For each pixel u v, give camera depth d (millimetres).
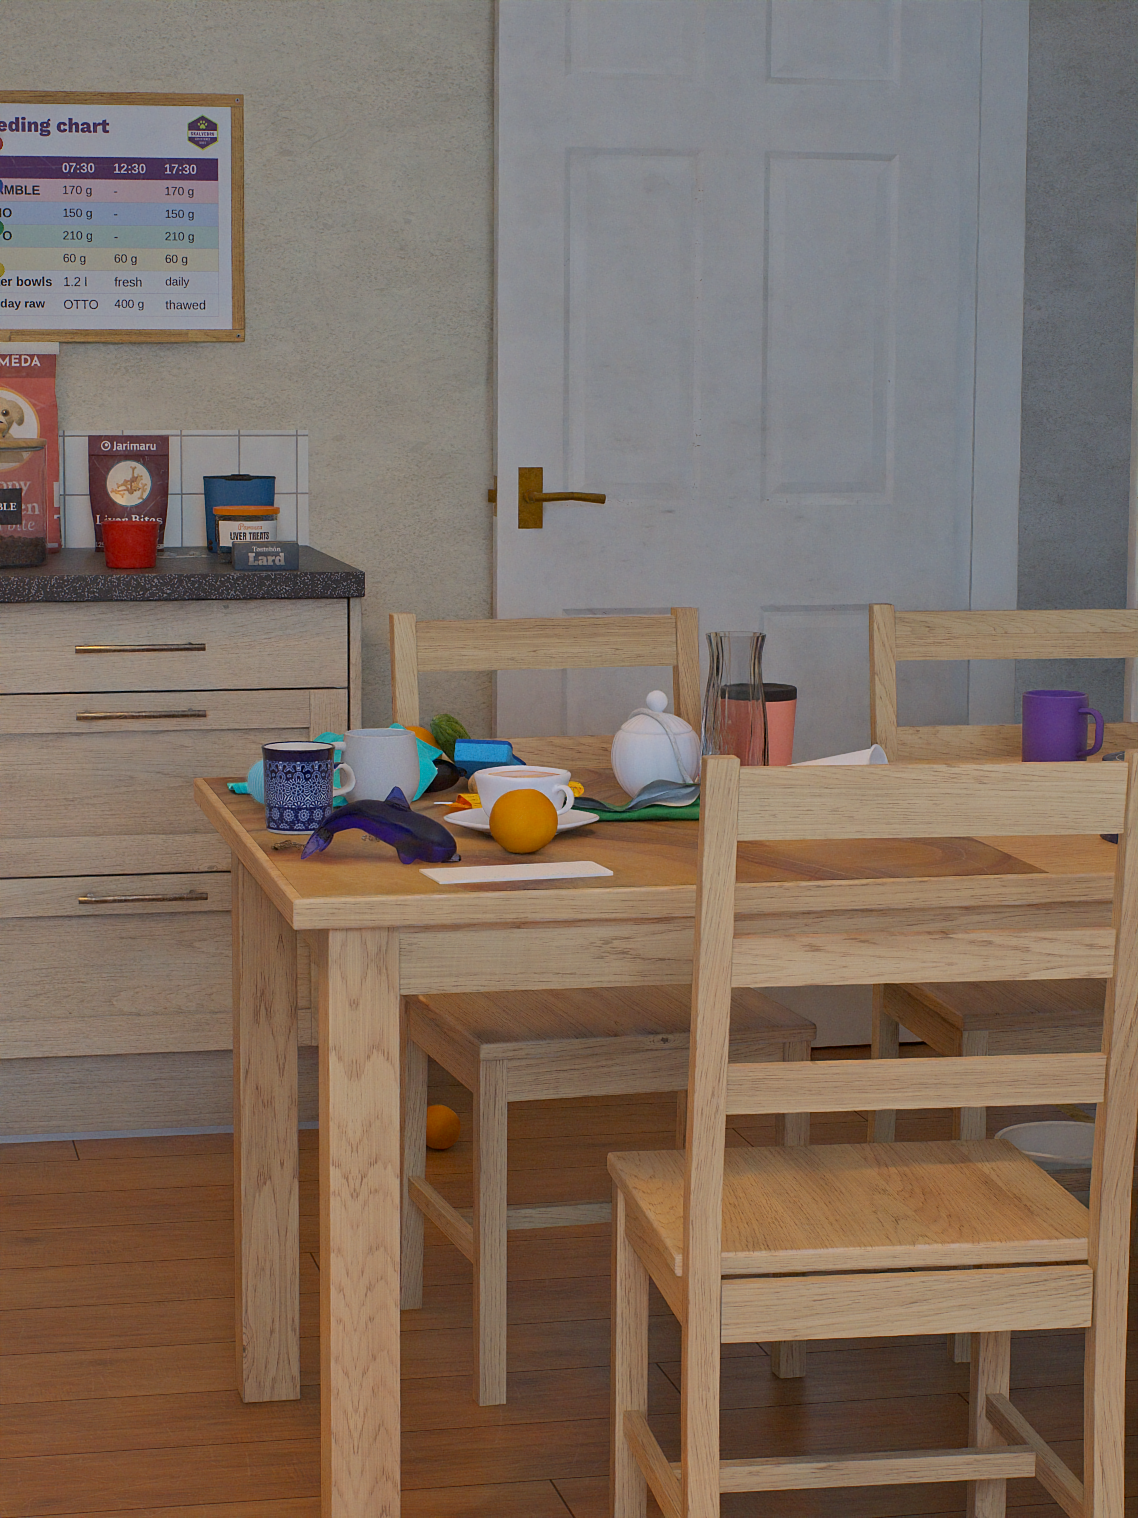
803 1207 3158
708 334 5658
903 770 2883
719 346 5666
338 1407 3229
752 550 5730
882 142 5693
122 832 5107
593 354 5613
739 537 5720
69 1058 5193
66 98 5483
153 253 5554
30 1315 4287
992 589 5893
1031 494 9406
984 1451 3245
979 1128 4079
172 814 5121
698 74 5598
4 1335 4201
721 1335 2983
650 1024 3981
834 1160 3337
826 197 5682
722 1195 3200
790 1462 3212
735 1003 4107
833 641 5792
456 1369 4079
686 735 3719
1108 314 9386
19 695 5037
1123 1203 3016
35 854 5074
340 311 5648
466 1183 4965
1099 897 3293
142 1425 3862
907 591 5813
